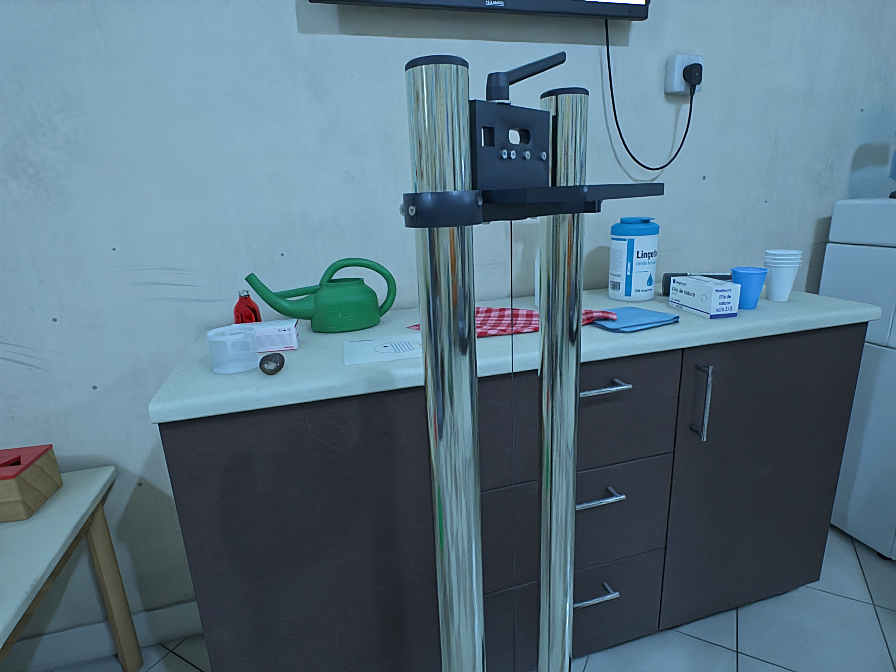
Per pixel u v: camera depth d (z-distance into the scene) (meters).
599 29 1.168
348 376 0.756
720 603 1.149
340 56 1.032
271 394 0.721
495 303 1.213
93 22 0.908
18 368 1.010
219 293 1.080
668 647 1.164
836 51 1.365
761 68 1.313
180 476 0.733
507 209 0.347
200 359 0.871
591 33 1.165
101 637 1.187
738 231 1.423
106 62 0.927
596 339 0.886
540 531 0.500
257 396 0.716
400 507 0.849
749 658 1.129
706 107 1.297
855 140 1.458
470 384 0.336
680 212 1.353
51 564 0.804
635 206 1.310
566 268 0.417
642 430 0.956
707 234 1.396
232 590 0.801
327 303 0.987
